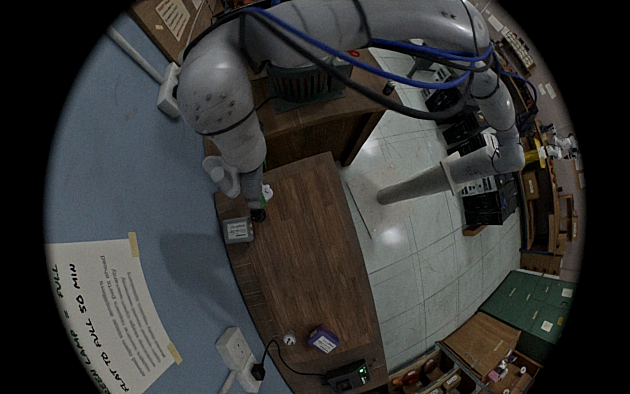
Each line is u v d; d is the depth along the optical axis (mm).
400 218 1341
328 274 522
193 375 184
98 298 72
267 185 514
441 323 1323
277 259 522
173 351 175
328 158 535
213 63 83
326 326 516
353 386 457
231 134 170
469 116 946
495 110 152
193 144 460
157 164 280
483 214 1088
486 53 63
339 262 523
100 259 98
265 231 524
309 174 531
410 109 85
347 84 85
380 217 1340
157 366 121
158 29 147
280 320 515
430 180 645
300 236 525
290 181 530
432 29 75
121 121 150
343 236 526
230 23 83
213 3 515
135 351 97
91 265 77
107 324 70
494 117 167
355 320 517
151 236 234
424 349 1311
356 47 116
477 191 1101
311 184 530
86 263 67
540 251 851
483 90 145
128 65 114
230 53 95
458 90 899
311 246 524
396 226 1351
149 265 209
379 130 1377
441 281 1339
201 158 506
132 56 109
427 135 1384
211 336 302
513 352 466
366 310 519
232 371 285
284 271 521
